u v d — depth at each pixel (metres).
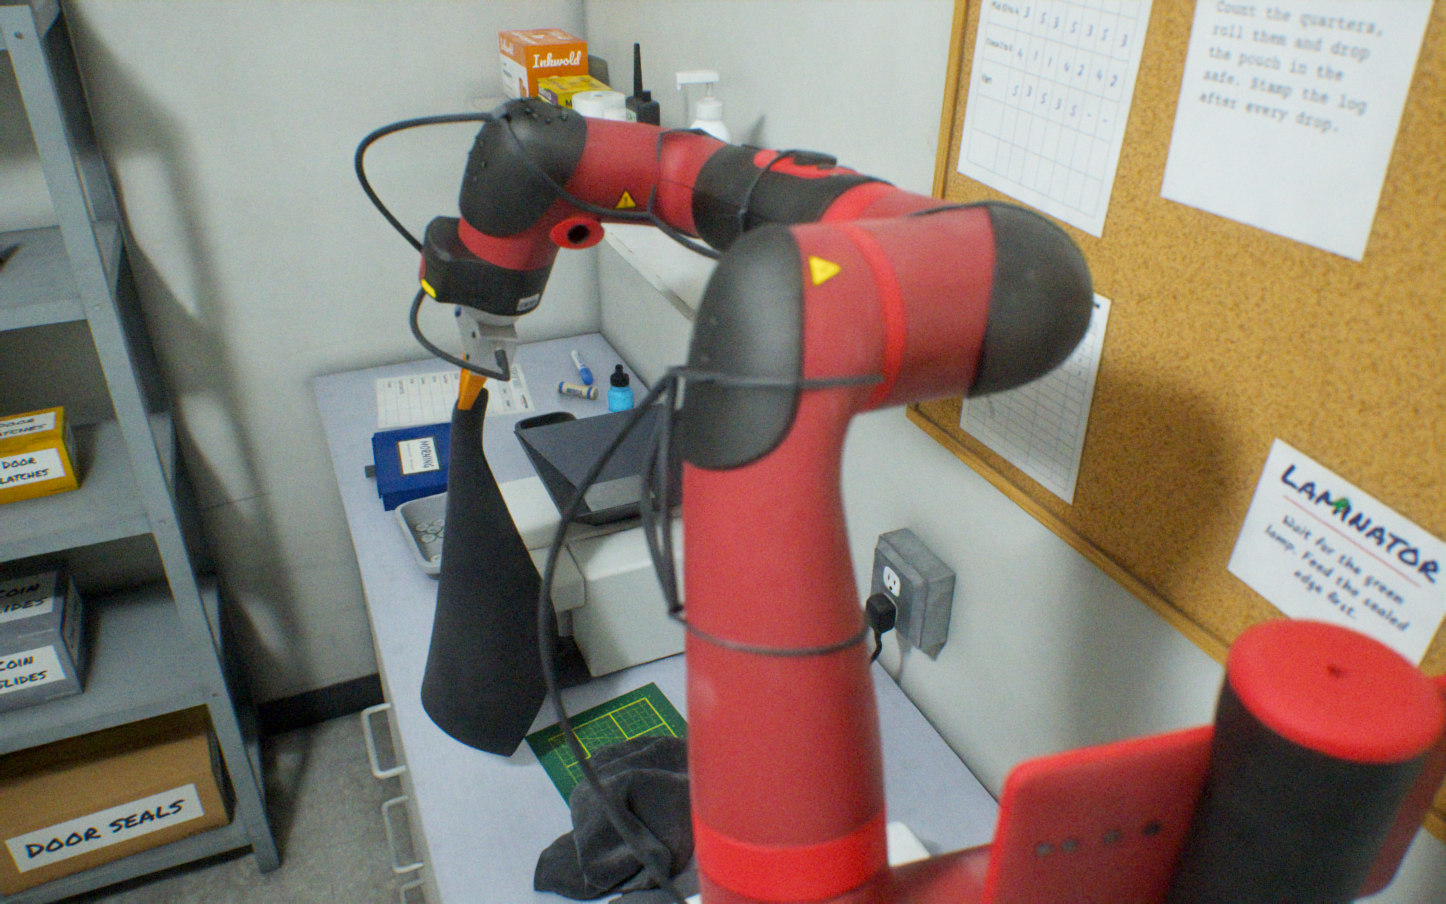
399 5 1.887
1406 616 0.686
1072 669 1.038
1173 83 0.776
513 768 1.237
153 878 2.140
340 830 2.253
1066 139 0.886
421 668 1.384
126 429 1.642
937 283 0.531
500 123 0.807
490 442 1.900
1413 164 0.626
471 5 1.934
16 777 2.006
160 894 2.108
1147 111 0.803
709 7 1.499
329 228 2.014
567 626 1.410
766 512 0.507
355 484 1.773
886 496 1.304
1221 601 0.831
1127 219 0.842
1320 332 0.706
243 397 2.097
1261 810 0.449
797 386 0.495
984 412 1.061
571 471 1.451
